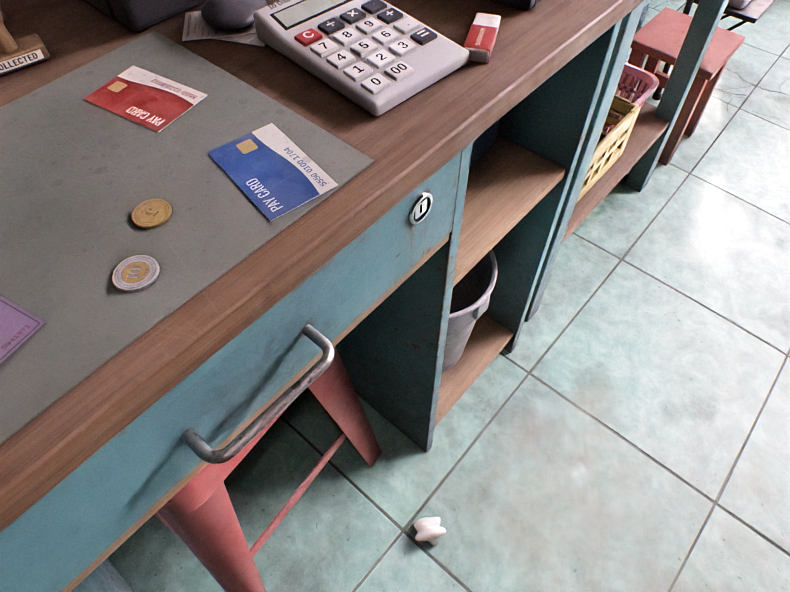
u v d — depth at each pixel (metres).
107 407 0.286
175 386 0.342
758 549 0.938
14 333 0.308
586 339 1.194
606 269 1.309
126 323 0.314
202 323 0.315
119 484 0.351
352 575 0.924
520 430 1.073
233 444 0.371
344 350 1.005
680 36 1.370
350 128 0.420
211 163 0.394
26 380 0.292
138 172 0.389
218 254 0.344
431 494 1.003
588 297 1.261
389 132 0.417
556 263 1.320
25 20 0.525
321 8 0.483
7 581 0.316
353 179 0.387
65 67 0.474
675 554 0.936
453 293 1.087
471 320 0.924
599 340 1.192
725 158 1.545
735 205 1.434
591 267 1.313
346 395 0.814
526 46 0.487
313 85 0.453
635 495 0.998
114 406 0.288
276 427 1.079
